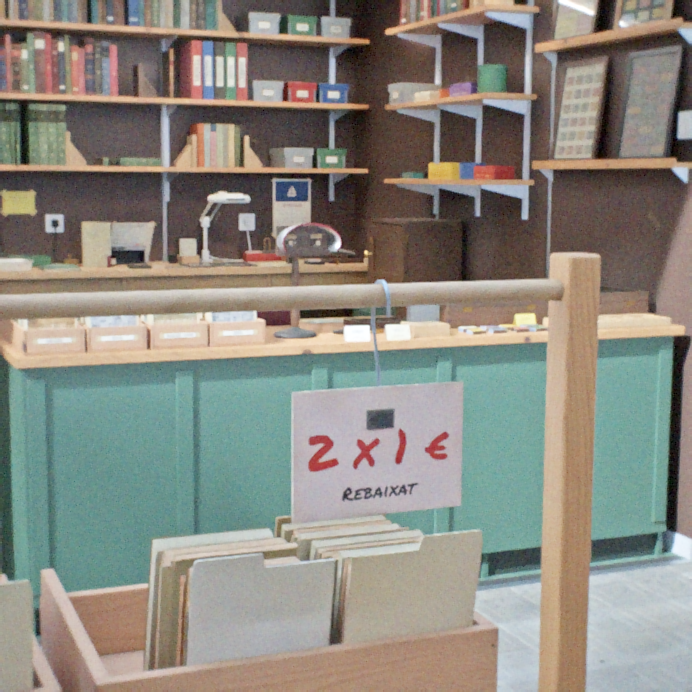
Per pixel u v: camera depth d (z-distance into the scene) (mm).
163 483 3578
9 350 3495
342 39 6391
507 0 4964
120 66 6245
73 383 3442
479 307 4089
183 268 5975
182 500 3598
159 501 3580
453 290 1010
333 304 972
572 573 1081
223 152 6279
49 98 5871
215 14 6164
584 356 1057
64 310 892
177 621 1234
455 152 5712
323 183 6738
